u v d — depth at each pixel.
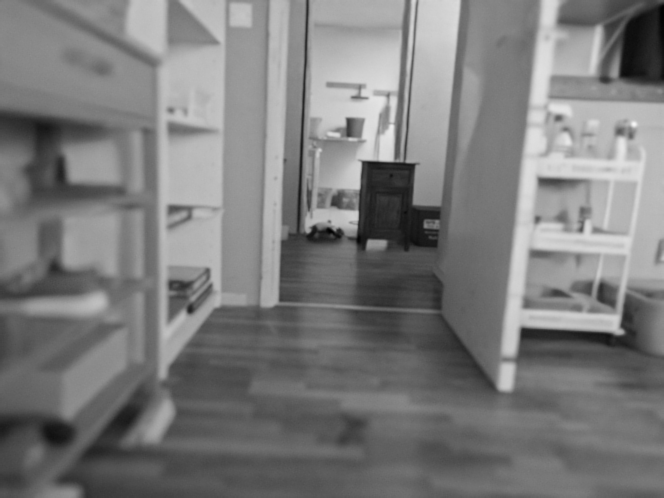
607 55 2.167
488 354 1.687
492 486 1.124
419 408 1.456
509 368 1.573
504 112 1.652
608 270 2.317
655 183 2.253
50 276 1.021
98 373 1.221
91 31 0.968
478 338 1.797
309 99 4.441
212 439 1.245
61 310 1.024
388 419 1.385
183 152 2.188
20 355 0.806
